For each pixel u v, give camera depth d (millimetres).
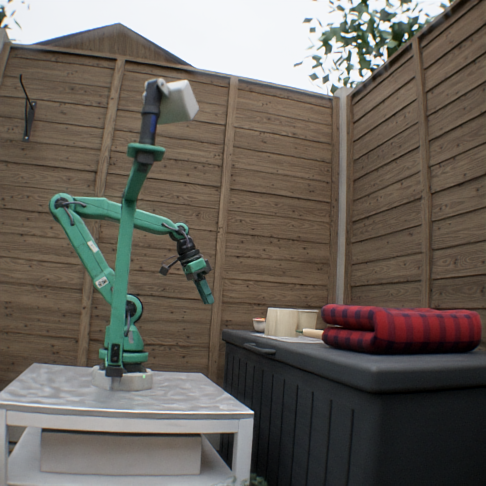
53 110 1854
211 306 1933
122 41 2595
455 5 1409
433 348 948
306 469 897
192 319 1898
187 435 1013
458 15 1409
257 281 2008
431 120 1559
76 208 1156
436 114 1531
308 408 939
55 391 982
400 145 1754
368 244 1934
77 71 1909
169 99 792
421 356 893
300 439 956
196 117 2037
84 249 1144
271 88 2175
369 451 691
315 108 2231
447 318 971
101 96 1924
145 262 1878
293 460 976
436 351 967
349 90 2259
